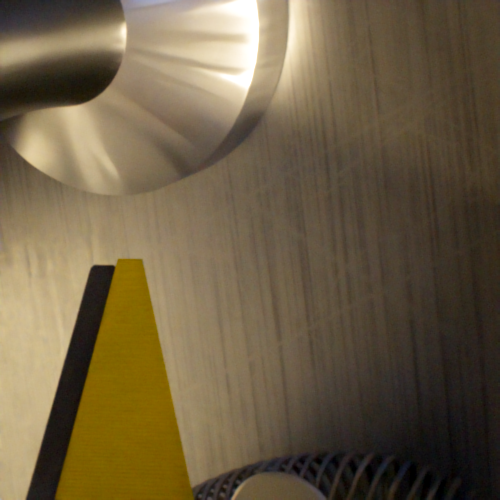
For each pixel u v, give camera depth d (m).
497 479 0.184
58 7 0.172
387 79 0.179
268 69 0.184
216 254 0.202
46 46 0.170
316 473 0.193
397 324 0.187
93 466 0.076
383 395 0.191
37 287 0.224
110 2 0.179
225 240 0.200
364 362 0.192
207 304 0.205
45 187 0.218
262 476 0.174
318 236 0.191
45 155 0.202
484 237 0.177
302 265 0.194
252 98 0.184
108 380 0.085
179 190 0.203
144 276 0.099
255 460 0.207
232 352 0.205
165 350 0.212
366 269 0.188
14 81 0.166
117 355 0.088
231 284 0.202
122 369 0.086
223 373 0.207
